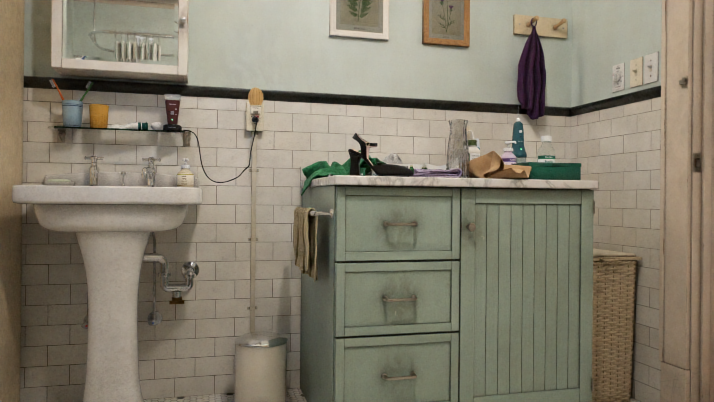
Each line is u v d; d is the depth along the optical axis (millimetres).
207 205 2313
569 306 2016
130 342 1941
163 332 2270
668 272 2148
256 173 2362
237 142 2343
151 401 2231
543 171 2016
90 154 2202
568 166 2033
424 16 2540
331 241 1848
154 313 2201
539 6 2710
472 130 2609
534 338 1981
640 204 2297
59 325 2175
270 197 2377
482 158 2057
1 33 1888
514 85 2677
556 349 2004
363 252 1820
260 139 2366
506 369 1953
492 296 1940
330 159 2441
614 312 2238
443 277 1894
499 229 1946
